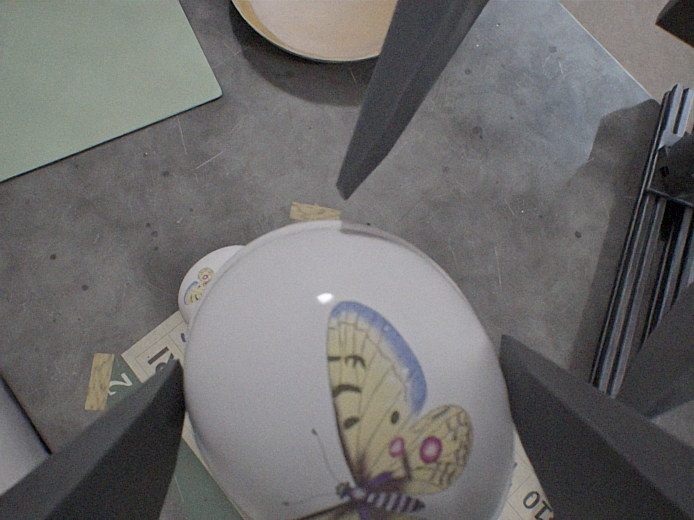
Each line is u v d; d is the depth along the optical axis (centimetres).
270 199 46.4
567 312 45.5
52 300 43.2
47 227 44.7
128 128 47.0
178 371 9.9
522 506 41.4
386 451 7.5
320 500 7.6
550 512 41.4
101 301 43.4
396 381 7.6
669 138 47.1
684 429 43.6
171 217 45.5
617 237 47.4
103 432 7.7
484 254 46.3
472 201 47.5
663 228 47.9
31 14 49.2
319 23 50.2
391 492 7.6
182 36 49.5
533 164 48.7
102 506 7.2
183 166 46.7
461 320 8.9
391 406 7.5
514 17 52.4
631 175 49.0
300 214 46.1
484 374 8.7
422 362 7.8
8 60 47.9
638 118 50.5
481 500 8.6
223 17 50.6
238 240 45.4
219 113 48.1
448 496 8.0
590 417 7.1
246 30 50.4
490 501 8.8
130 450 7.9
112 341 42.7
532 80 50.8
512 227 47.1
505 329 44.8
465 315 9.2
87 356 42.3
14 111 46.8
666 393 8.0
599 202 48.1
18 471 38.2
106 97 47.6
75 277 43.8
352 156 9.0
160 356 42.6
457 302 9.3
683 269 44.9
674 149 44.9
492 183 48.0
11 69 47.7
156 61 48.8
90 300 43.4
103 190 45.7
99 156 46.5
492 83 50.5
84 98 47.5
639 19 144.7
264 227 45.8
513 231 47.0
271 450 7.6
